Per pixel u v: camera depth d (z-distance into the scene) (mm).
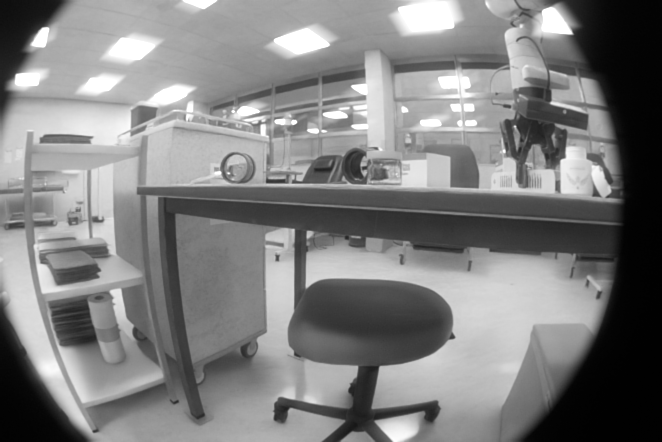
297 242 1145
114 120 5674
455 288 1982
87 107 4979
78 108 4775
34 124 3823
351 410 645
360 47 3767
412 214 332
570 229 215
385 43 3544
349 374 1039
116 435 501
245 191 417
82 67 3287
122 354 791
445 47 3332
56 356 443
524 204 215
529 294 1614
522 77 303
